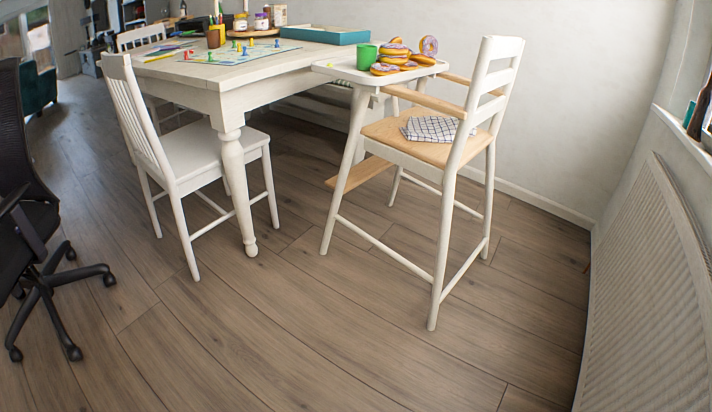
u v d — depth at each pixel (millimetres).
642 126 1089
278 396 836
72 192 1567
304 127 2317
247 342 975
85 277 984
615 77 1079
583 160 1387
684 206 523
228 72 820
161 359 872
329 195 1653
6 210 501
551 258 1340
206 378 850
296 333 1021
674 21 711
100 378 756
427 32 1561
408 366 939
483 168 1791
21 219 576
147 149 954
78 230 1306
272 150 2016
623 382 482
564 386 831
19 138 635
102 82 3954
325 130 2286
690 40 603
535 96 1398
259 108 2624
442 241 892
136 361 844
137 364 836
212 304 1080
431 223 1513
